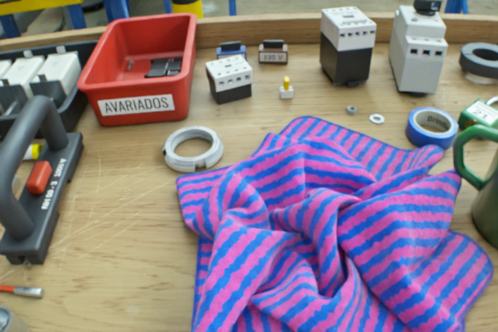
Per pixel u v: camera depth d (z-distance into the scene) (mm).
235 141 413
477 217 310
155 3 2866
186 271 305
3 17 1338
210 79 454
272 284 289
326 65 485
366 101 453
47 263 314
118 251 321
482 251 293
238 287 254
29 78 451
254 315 270
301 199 320
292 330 253
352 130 411
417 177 317
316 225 277
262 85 487
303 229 291
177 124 439
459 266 279
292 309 241
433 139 376
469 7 2626
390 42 511
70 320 277
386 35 548
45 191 344
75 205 360
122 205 358
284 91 456
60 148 384
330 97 461
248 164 341
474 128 293
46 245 321
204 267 304
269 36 553
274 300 255
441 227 284
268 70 512
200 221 305
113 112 424
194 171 381
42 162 352
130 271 307
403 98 454
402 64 438
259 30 547
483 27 532
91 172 391
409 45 414
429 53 419
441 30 414
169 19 517
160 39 535
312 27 543
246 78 450
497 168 278
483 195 301
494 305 264
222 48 513
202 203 341
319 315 234
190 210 334
